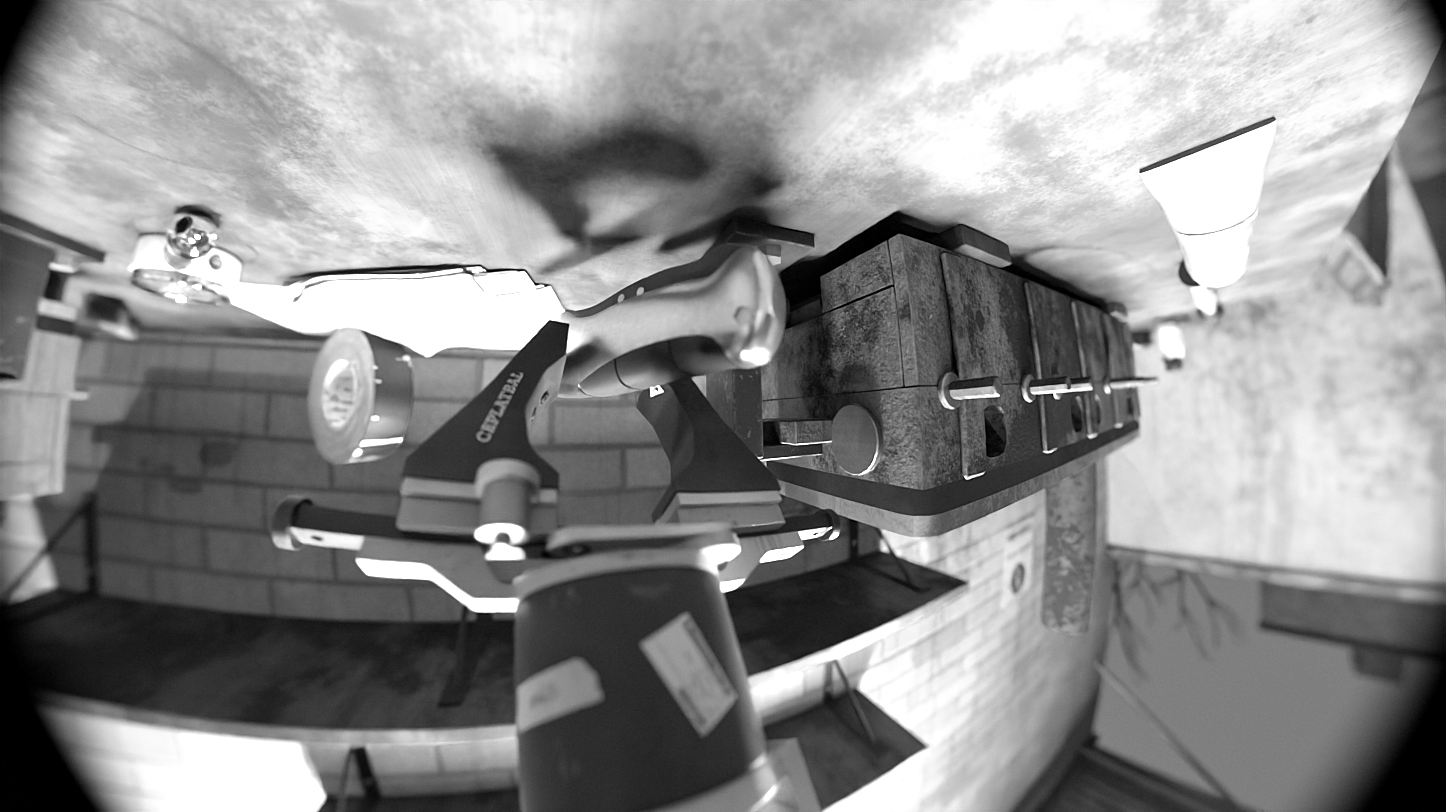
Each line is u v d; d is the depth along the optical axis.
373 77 0.065
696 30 0.070
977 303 0.164
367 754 0.296
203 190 0.079
